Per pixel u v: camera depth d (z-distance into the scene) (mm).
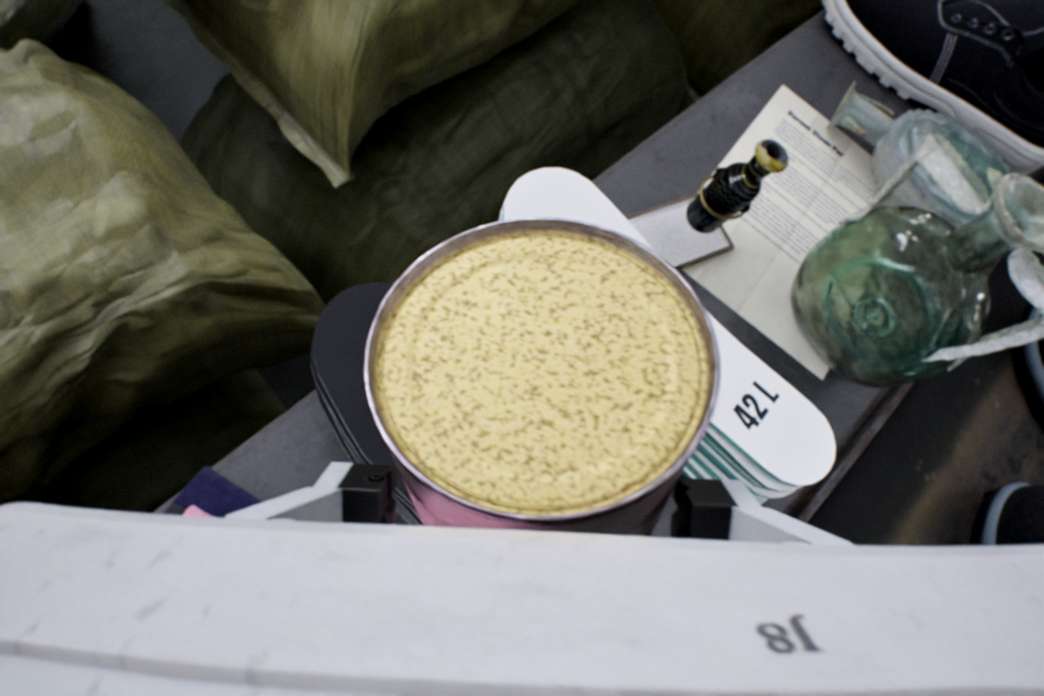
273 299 716
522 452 139
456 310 157
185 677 79
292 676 79
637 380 146
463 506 130
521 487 134
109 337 619
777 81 642
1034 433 580
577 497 133
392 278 1082
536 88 1128
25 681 75
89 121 621
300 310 744
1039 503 479
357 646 83
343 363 403
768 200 592
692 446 134
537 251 164
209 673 79
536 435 140
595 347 151
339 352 405
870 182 627
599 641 86
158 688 77
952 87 637
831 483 504
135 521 110
